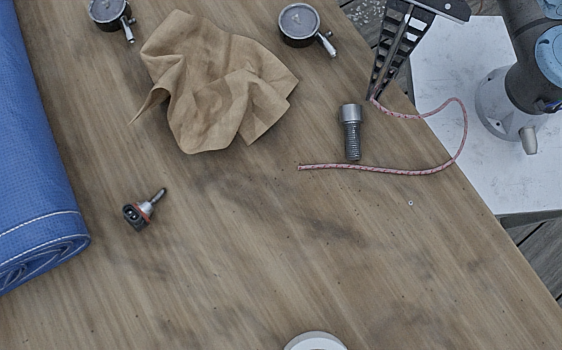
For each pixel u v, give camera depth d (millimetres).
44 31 608
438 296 459
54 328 427
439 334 439
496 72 724
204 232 488
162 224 490
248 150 537
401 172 524
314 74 588
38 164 439
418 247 485
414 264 476
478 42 788
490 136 703
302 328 441
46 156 455
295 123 555
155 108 559
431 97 735
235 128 507
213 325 439
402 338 437
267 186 516
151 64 528
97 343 423
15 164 426
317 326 443
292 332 439
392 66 488
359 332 440
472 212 505
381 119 560
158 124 548
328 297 458
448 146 694
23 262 394
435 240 489
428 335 439
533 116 640
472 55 775
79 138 535
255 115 534
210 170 523
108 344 423
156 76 538
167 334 432
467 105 729
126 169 519
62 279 453
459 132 706
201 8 633
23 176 421
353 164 532
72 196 458
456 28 801
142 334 431
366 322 445
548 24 583
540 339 434
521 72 607
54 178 445
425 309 452
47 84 568
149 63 528
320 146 542
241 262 473
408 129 555
